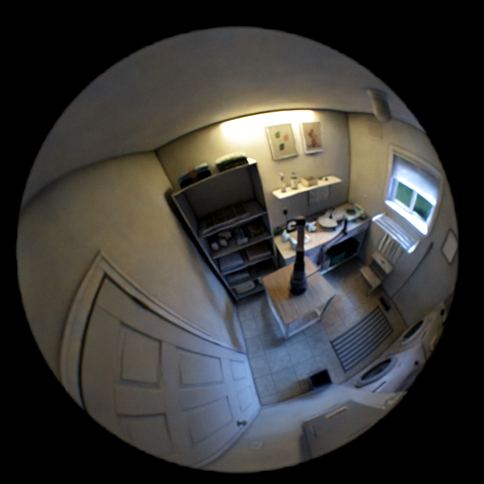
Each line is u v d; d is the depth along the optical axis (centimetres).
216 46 6.7
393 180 93.2
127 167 61.9
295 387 117.4
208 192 149.6
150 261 67.5
